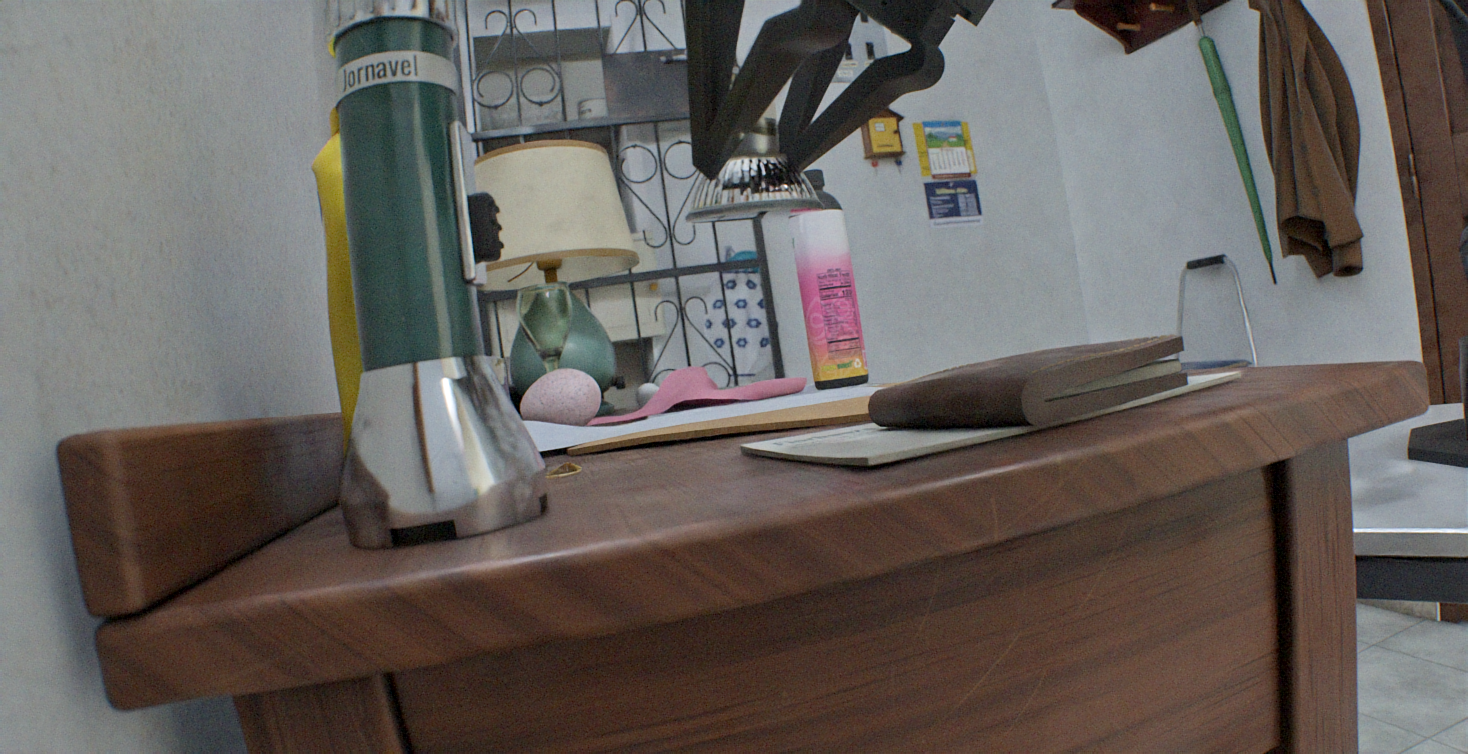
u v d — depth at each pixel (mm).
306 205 463
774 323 2326
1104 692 269
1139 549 273
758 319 2390
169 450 186
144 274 232
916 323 2581
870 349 2535
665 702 226
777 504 209
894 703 246
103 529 156
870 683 244
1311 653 291
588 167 1040
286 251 410
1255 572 291
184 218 270
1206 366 1949
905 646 247
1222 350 2175
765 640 235
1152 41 2196
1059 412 269
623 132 2333
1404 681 1379
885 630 245
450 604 179
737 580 199
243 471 239
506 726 213
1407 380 275
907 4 272
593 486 303
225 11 326
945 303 2611
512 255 985
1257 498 291
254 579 191
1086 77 2528
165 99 258
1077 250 2755
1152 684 276
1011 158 2694
